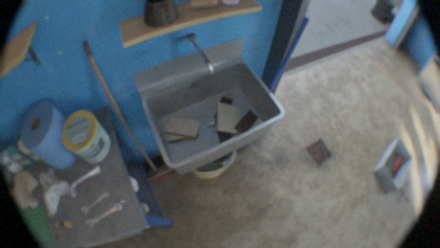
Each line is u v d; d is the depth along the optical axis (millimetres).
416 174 1637
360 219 1432
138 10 671
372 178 1666
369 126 2024
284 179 1686
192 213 1498
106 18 619
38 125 647
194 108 1244
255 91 1176
